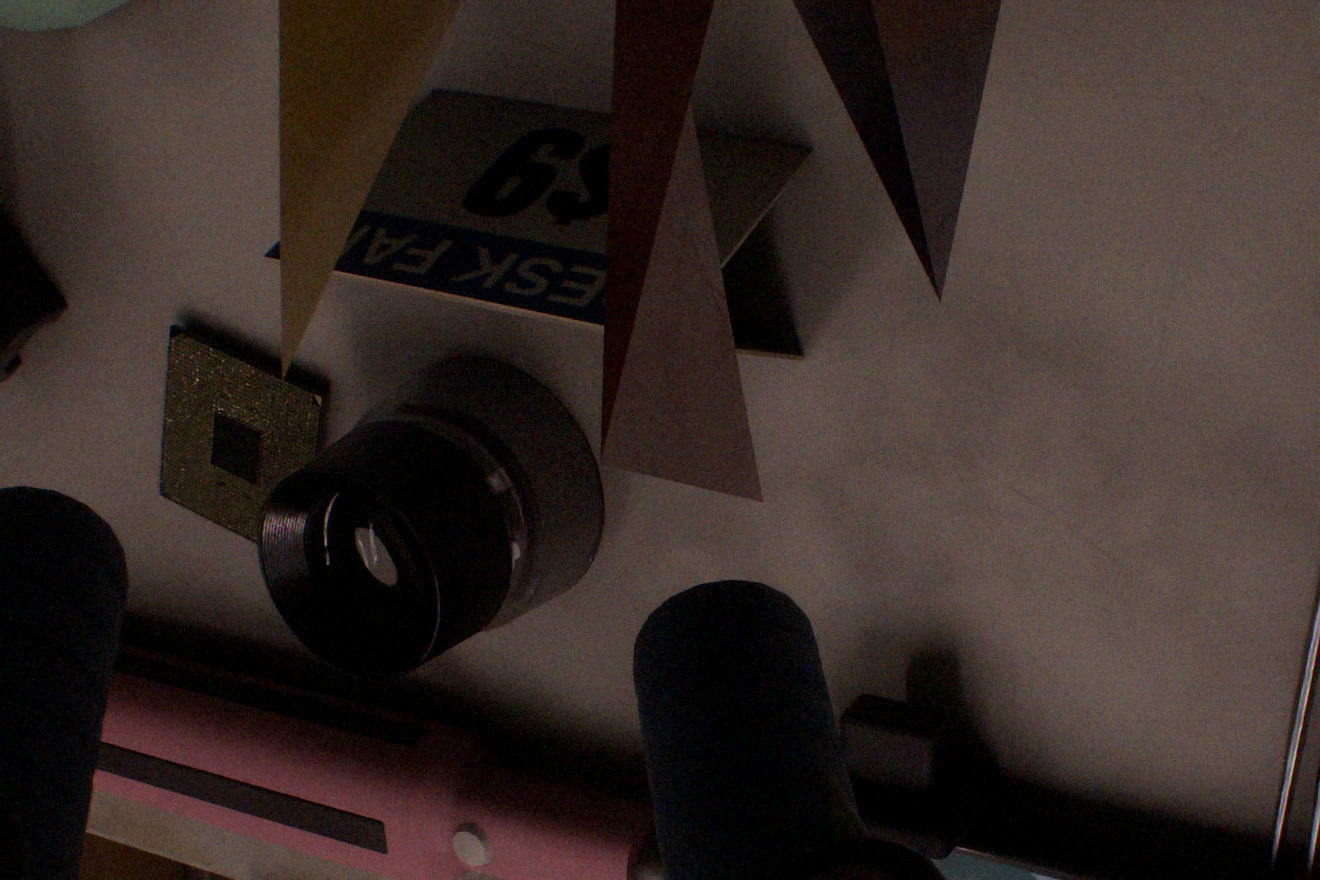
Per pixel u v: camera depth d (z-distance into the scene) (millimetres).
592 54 334
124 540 439
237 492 410
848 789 159
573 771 409
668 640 168
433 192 328
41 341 424
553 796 393
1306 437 309
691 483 143
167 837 479
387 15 108
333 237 108
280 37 95
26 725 136
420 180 331
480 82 346
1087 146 303
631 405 131
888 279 329
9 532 148
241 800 413
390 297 376
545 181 326
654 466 135
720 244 309
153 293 403
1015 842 351
